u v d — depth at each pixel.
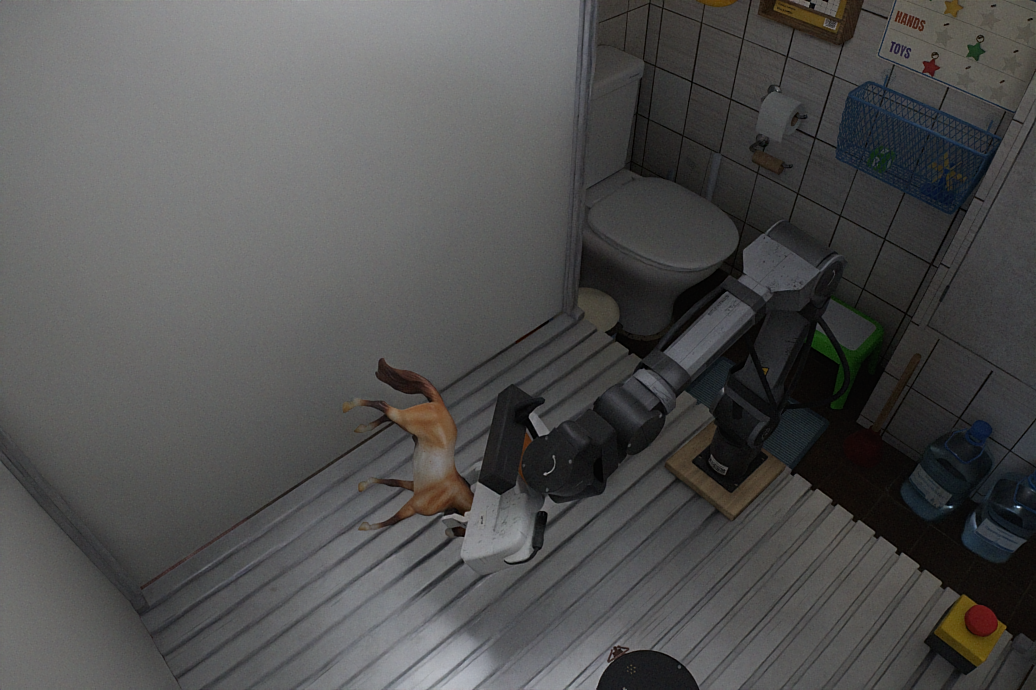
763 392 0.967
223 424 0.948
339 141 0.821
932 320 1.876
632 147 2.765
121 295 0.741
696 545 1.052
